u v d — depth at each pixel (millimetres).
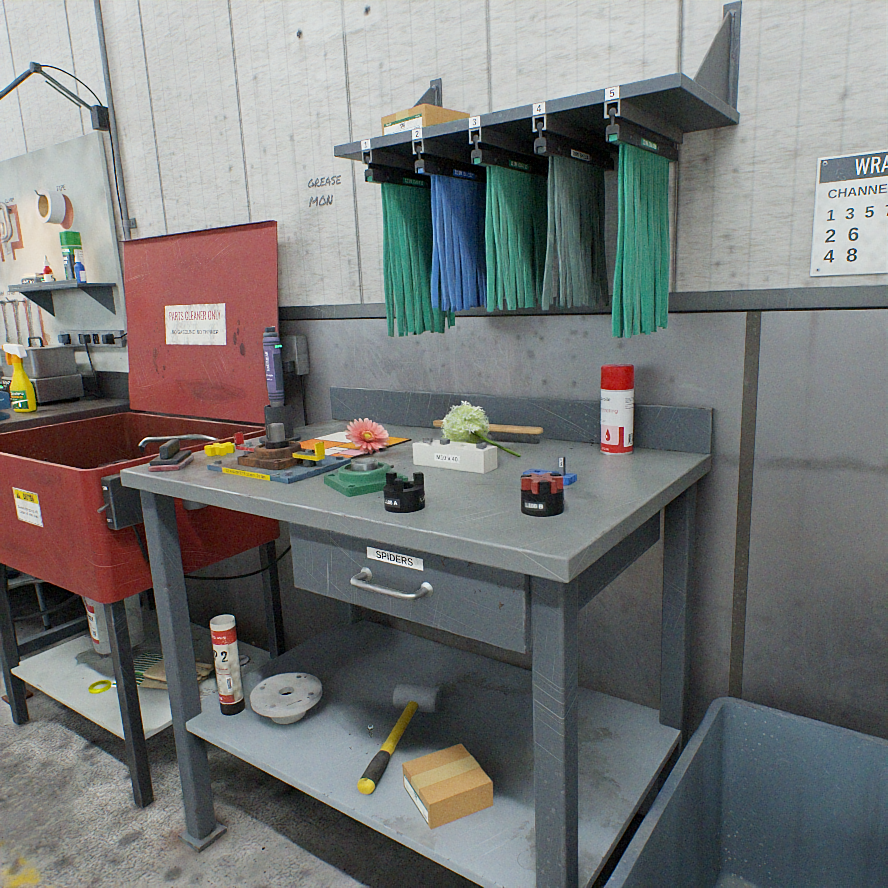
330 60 1761
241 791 1818
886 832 1265
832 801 1311
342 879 1529
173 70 2105
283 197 1948
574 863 1045
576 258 1264
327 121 1805
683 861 1224
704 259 1343
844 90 1164
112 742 2046
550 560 896
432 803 1218
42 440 2173
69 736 2084
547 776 1001
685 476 1256
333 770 1393
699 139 1306
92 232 2465
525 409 1596
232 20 1926
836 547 1309
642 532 1306
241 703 1602
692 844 1265
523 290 1360
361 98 1729
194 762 1604
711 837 1377
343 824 1689
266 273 1953
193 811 1626
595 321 1494
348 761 1418
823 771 1311
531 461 1382
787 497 1342
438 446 1355
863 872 1300
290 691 1595
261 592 2369
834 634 1342
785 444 1325
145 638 2276
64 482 1618
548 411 1563
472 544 964
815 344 1263
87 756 1987
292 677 1631
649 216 1203
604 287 1362
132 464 1641
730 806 1428
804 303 1258
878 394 1222
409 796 1312
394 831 1230
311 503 1165
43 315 2780
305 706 1521
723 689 1492
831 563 1320
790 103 1212
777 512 1358
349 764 1409
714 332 1359
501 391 1664
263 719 1573
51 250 2648
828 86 1175
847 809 1297
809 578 1348
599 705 1570
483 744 1453
